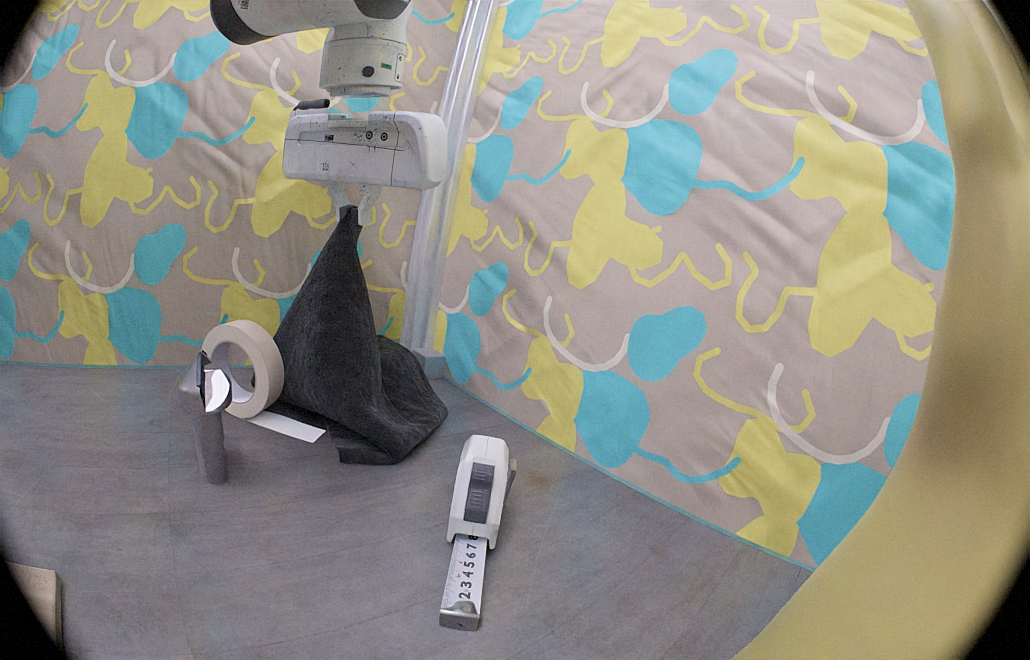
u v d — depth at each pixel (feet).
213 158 1.217
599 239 1.332
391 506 0.922
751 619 0.599
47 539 0.256
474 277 1.813
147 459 0.710
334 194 1.287
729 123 0.980
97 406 0.781
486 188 1.769
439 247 1.942
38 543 0.223
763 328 0.934
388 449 1.116
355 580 0.640
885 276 0.679
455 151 1.876
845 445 0.735
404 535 0.823
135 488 0.590
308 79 1.390
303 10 0.714
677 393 1.115
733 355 0.995
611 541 0.917
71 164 0.736
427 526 0.877
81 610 0.197
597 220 1.338
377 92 1.105
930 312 0.580
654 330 1.180
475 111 1.854
